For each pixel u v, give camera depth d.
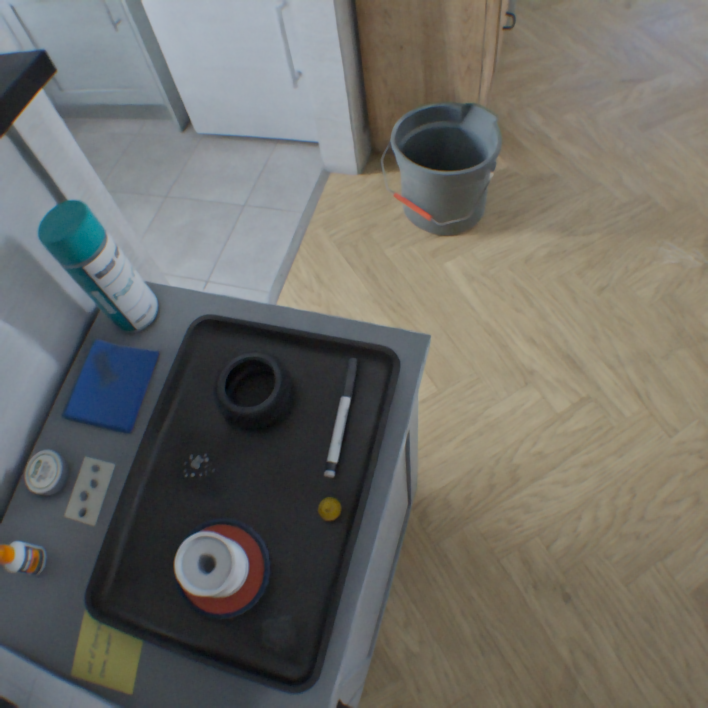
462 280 1.625
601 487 1.305
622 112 1.913
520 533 1.279
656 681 1.076
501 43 2.021
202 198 1.899
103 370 0.645
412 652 1.180
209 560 0.489
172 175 1.977
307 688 0.453
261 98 1.775
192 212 1.872
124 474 0.586
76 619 0.515
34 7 1.627
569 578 1.215
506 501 1.319
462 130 1.620
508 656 1.152
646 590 1.176
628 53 2.092
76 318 0.674
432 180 1.476
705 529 1.219
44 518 0.570
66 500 0.578
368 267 1.681
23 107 0.337
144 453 0.578
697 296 1.519
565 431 1.383
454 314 1.575
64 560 0.545
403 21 1.399
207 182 1.935
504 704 1.102
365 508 0.545
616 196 1.721
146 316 0.660
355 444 0.575
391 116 1.735
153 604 0.516
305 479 0.563
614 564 1.215
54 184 0.572
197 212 1.869
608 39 2.149
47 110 0.528
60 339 0.652
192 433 0.599
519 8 2.308
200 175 1.957
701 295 1.520
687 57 2.063
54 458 0.584
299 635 0.492
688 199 1.691
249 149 1.992
